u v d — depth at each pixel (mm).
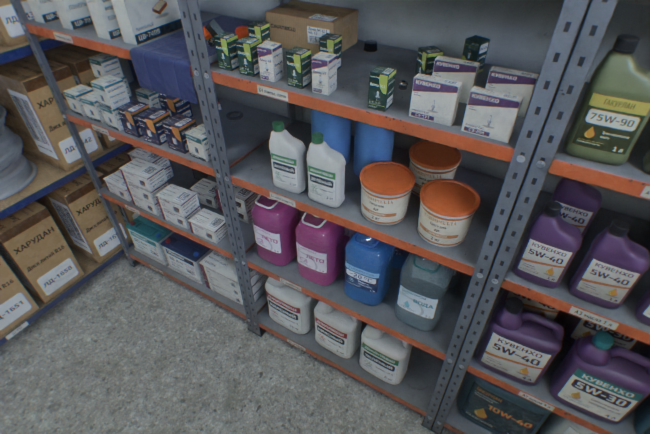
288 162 1262
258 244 1642
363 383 1848
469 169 1454
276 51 1077
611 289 951
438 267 1250
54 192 1995
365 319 1490
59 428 1708
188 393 1817
